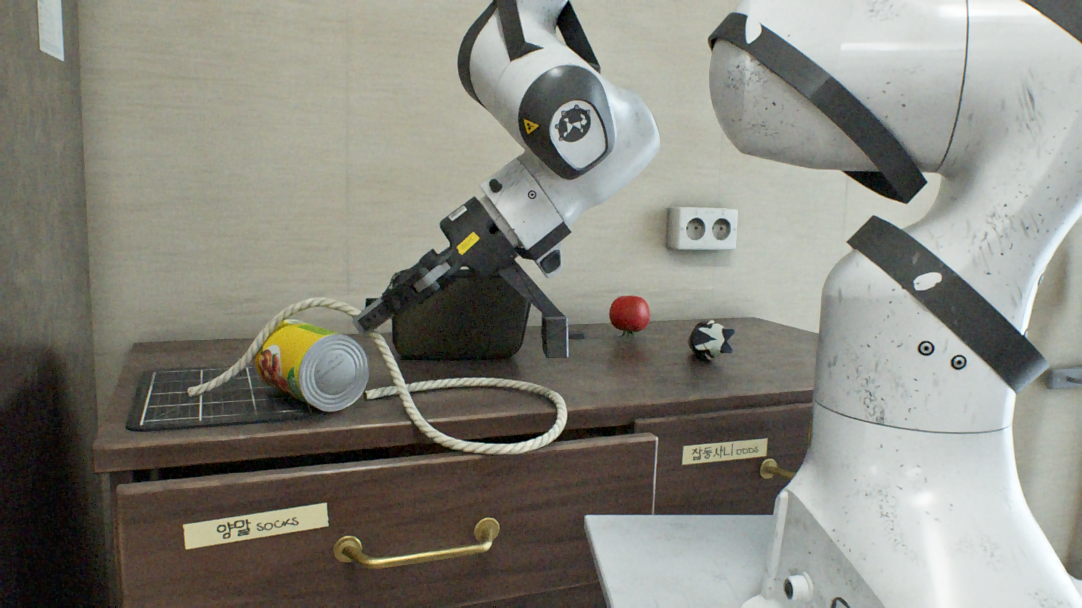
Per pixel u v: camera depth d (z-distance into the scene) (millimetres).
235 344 1099
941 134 420
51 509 749
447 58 1205
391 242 1215
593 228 1339
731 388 937
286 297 1170
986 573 394
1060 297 1809
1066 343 1841
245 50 1099
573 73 702
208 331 1136
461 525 740
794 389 946
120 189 1067
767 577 506
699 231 1388
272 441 726
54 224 816
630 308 1194
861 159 447
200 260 1118
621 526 638
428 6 1183
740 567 573
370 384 907
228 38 1089
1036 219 407
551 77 698
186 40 1070
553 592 853
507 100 721
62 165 872
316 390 773
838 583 438
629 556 586
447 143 1225
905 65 408
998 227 408
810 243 1514
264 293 1157
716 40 470
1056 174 399
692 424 888
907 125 421
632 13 1307
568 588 859
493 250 788
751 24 436
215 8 1077
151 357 1005
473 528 745
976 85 402
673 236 1371
